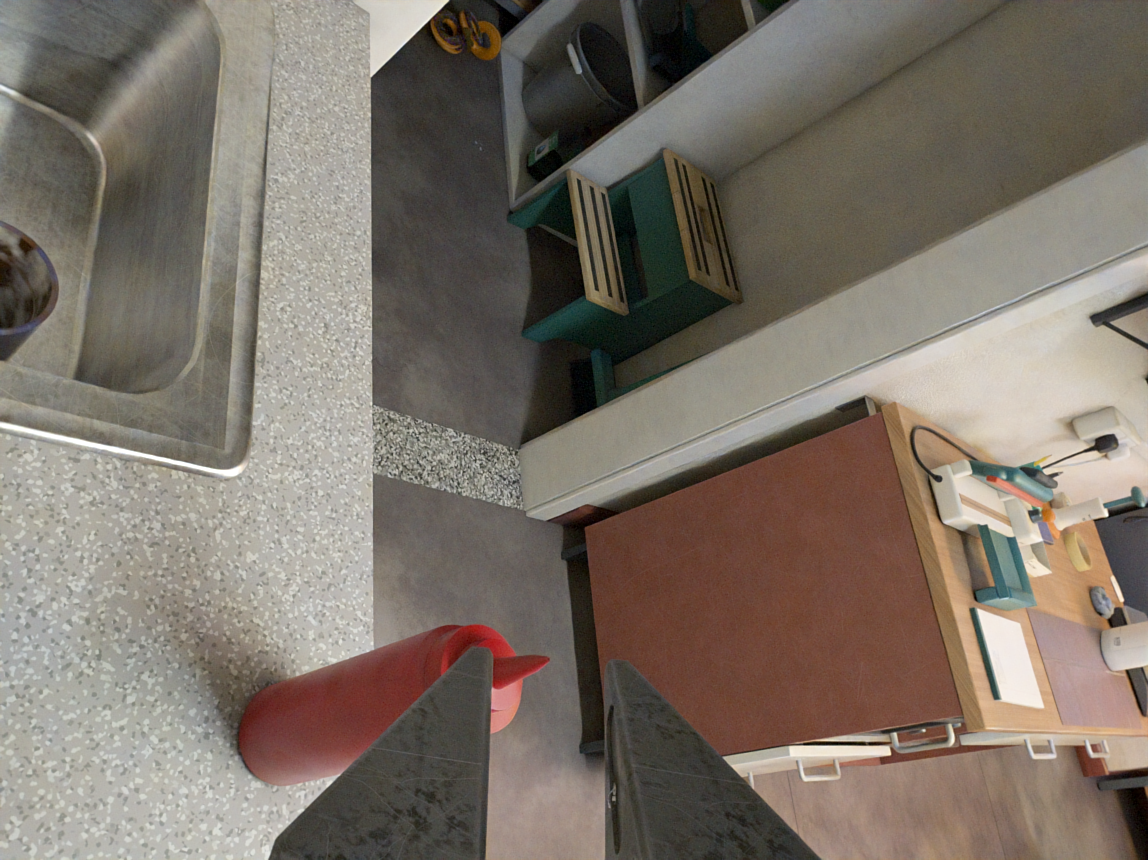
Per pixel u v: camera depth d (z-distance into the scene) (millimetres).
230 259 596
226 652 501
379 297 1976
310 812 116
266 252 623
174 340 577
